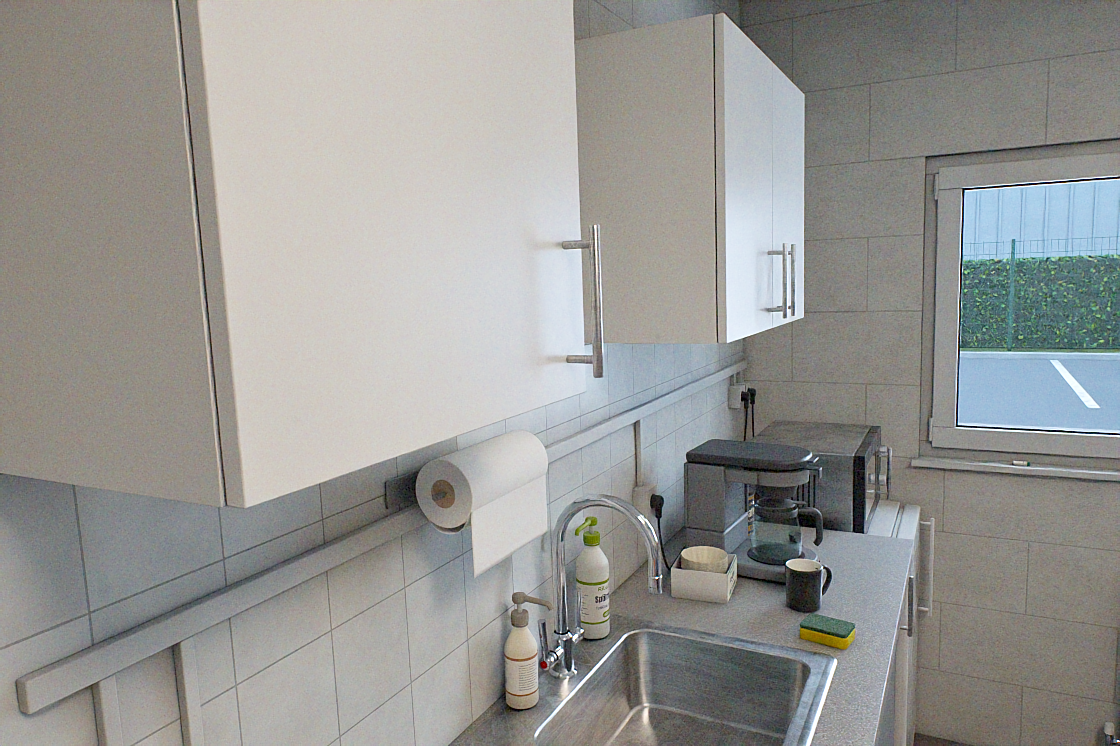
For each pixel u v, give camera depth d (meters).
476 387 0.716
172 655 0.806
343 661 1.031
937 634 2.665
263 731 0.915
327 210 0.544
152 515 0.782
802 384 2.766
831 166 2.626
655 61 1.451
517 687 1.335
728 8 2.574
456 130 0.677
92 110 0.504
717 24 1.392
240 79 0.476
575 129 0.880
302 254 0.524
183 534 0.814
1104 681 2.451
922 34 2.449
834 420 2.731
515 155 0.766
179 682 0.807
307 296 0.529
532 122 0.793
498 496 1.135
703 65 1.411
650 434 2.020
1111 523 2.386
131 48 0.479
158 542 0.789
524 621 1.336
